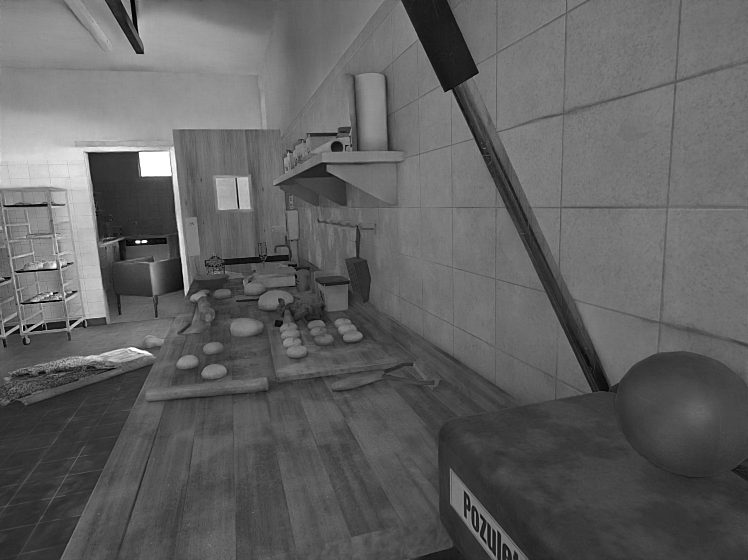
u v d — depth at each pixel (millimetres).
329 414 1068
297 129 3392
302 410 1095
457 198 1131
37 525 2113
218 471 856
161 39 4534
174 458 907
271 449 925
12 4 3654
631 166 640
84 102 5431
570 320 461
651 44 595
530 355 900
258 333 1742
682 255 579
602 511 272
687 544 244
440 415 1040
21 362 4481
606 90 670
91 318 5790
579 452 335
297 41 3078
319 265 3008
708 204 542
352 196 2072
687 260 573
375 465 854
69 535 2038
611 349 703
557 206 790
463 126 1073
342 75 2059
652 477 303
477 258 1063
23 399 3461
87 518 739
